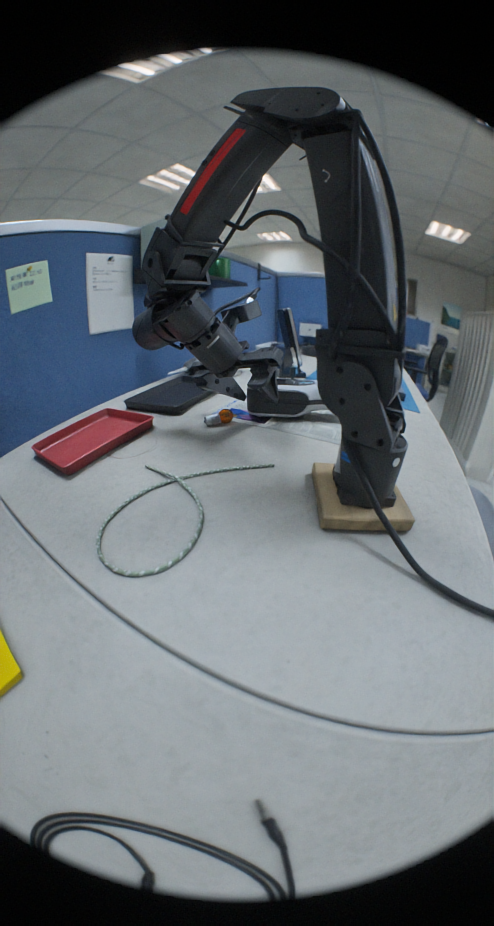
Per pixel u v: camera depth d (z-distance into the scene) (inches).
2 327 11.77
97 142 20.87
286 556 7.73
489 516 23.23
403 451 7.44
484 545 7.21
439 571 6.68
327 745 3.21
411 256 121.93
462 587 5.98
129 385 25.99
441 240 79.27
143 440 14.34
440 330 142.33
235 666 4.97
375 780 2.19
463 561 6.81
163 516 9.20
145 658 4.98
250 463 12.19
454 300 123.48
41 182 28.52
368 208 3.97
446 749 2.19
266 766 2.93
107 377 23.03
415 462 12.36
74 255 14.19
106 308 19.78
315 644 5.35
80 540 8.00
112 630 5.48
